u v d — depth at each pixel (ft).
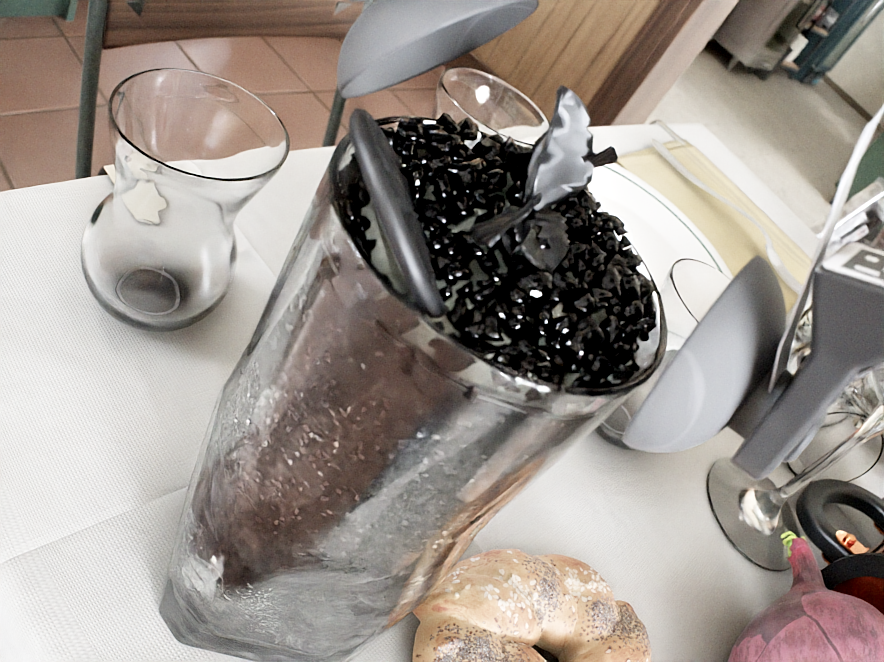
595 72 6.943
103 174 1.062
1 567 0.631
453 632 0.747
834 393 0.317
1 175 4.100
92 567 0.676
